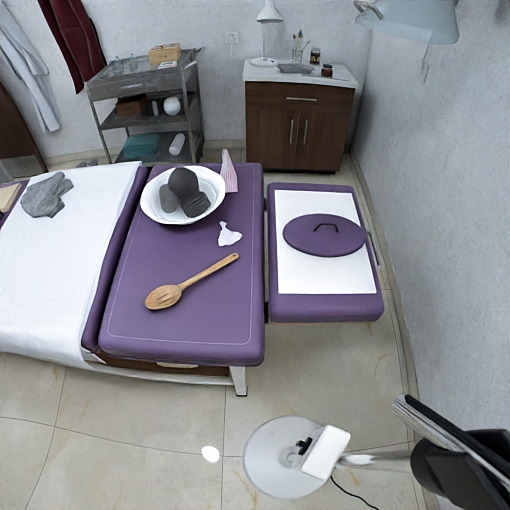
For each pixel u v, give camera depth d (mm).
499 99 642
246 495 949
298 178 2046
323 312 717
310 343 1358
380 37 1347
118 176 1020
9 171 2140
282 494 928
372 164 1778
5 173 2047
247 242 836
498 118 650
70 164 2259
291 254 811
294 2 1344
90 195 968
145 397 1199
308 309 718
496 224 700
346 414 1150
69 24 1366
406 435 1061
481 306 766
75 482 940
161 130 2124
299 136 1774
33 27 1406
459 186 890
